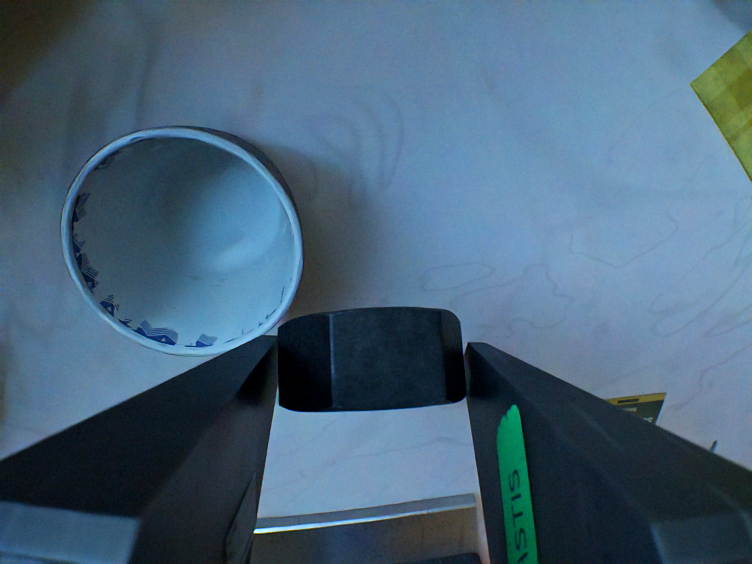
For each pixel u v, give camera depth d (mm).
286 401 120
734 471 56
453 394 115
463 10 192
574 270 248
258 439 106
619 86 211
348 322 108
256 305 186
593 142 221
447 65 201
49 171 201
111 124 196
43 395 247
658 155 227
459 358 127
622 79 210
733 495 50
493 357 117
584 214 236
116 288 173
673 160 228
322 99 202
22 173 200
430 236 232
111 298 168
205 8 182
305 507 300
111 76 188
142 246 195
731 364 291
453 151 216
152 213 203
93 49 183
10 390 244
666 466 59
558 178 227
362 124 208
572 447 66
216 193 206
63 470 52
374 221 226
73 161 200
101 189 160
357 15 189
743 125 221
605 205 235
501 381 102
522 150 219
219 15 184
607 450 64
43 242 213
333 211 222
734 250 255
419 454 290
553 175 226
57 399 249
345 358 106
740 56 207
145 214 200
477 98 208
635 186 232
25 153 196
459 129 213
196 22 184
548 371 274
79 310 229
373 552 309
